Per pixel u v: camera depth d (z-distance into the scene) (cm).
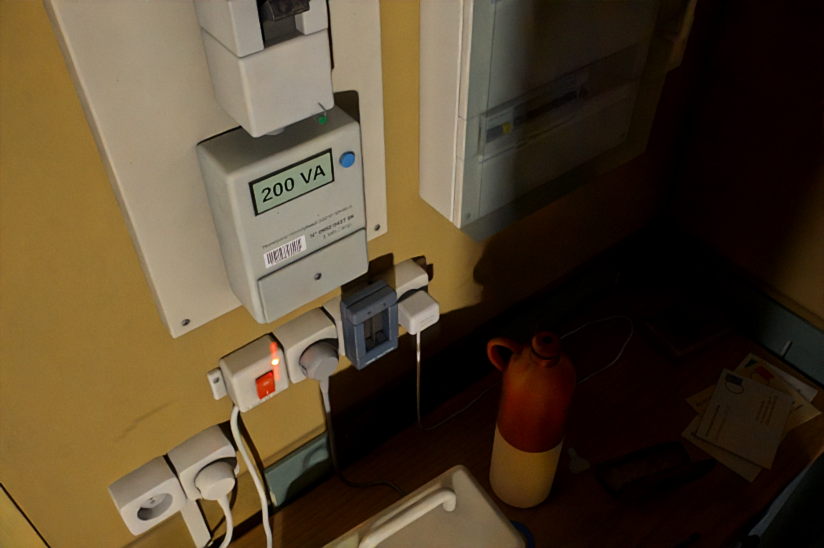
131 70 51.6
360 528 74.1
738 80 105.8
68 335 64.5
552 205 103.8
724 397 112.9
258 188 56.8
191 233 62.9
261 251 61.1
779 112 102.9
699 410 111.5
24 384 64.6
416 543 72.8
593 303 130.0
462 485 77.3
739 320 123.8
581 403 112.9
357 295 80.1
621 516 99.8
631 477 103.4
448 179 77.1
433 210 87.1
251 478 95.4
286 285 64.7
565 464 105.4
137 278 65.7
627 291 129.9
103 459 76.2
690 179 120.3
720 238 120.7
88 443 73.6
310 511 100.5
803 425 110.1
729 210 116.8
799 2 94.4
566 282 120.1
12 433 66.9
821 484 125.3
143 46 51.1
